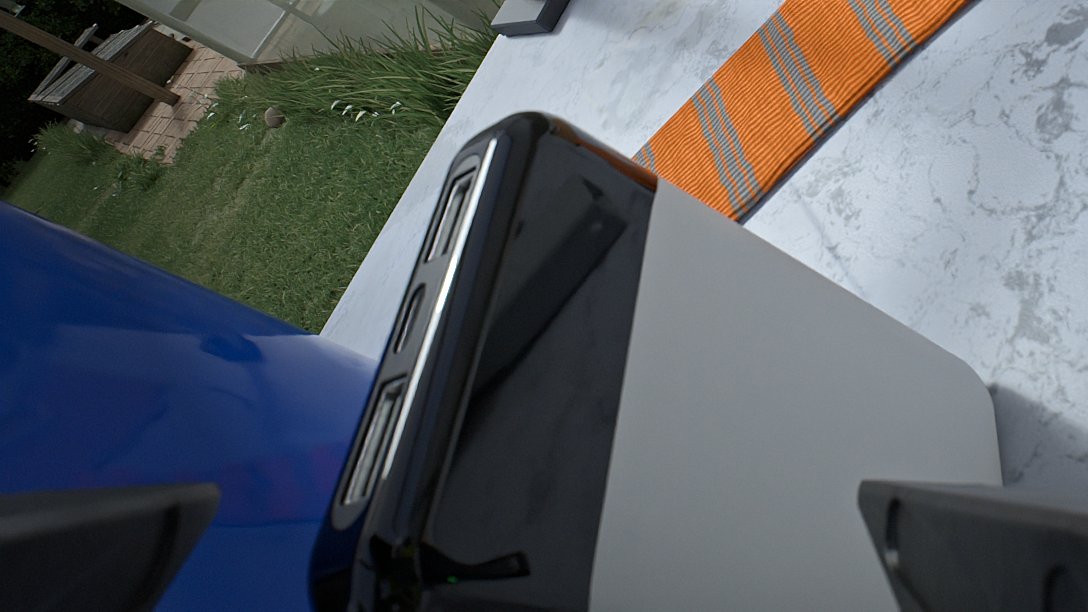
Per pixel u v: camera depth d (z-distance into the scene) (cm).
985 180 24.4
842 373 16.1
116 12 975.0
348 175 278.2
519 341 11.1
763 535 12.9
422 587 9.1
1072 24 25.6
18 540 5.3
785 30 34.0
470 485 9.8
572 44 46.4
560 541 10.4
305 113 336.4
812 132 29.6
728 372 13.8
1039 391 20.1
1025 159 24.0
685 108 35.4
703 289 14.1
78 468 18.6
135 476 19.3
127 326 21.8
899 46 29.3
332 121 327.3
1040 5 26.8
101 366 20.4
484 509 9.8
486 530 9.8
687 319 13.6
